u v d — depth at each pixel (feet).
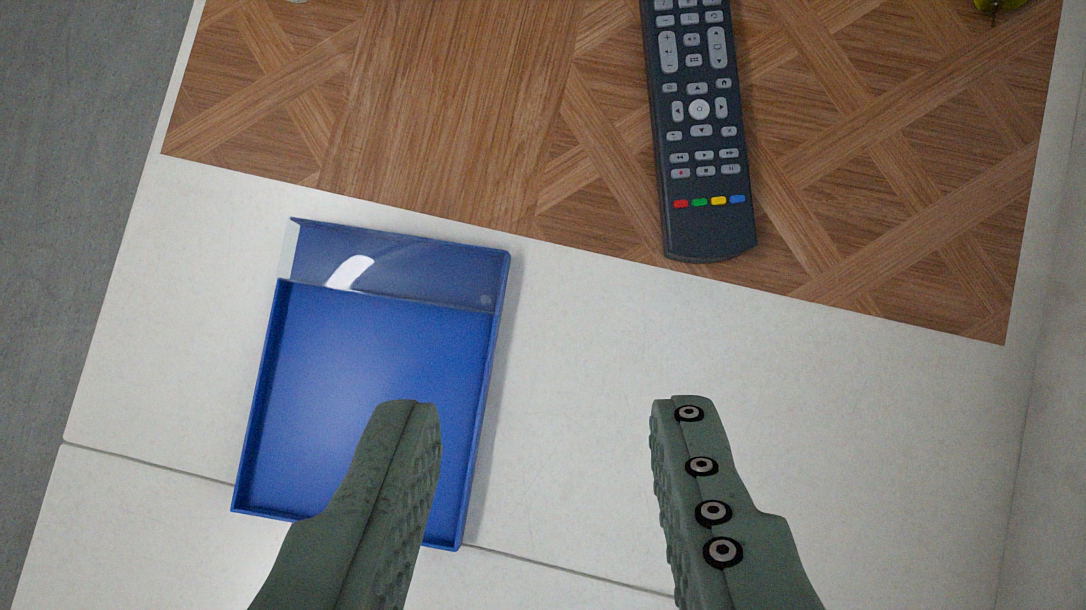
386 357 1.291
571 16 1.375
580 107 1.354
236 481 1.245
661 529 1.268
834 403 1.282
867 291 1.297
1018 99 1.327
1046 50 1.336
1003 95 1.329
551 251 1.331
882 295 1.296
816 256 1.308
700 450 0.358
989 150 1.318
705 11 1.284
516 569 1.269
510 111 1.358
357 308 1.303
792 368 1.292
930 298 1.292
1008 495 1.255
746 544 0.291
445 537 1.252
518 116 1.356
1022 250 1.301
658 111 1.268
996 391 1.275
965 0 1.352
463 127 1.358
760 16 1.362
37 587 1.294
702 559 0.287
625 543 1.268
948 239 1.303
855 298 1.297
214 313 1.339
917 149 1.323
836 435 1.276
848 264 1.304
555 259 1.329
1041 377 1.246
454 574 1.272
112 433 1.321
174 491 1.305
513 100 1.360
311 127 1.368
